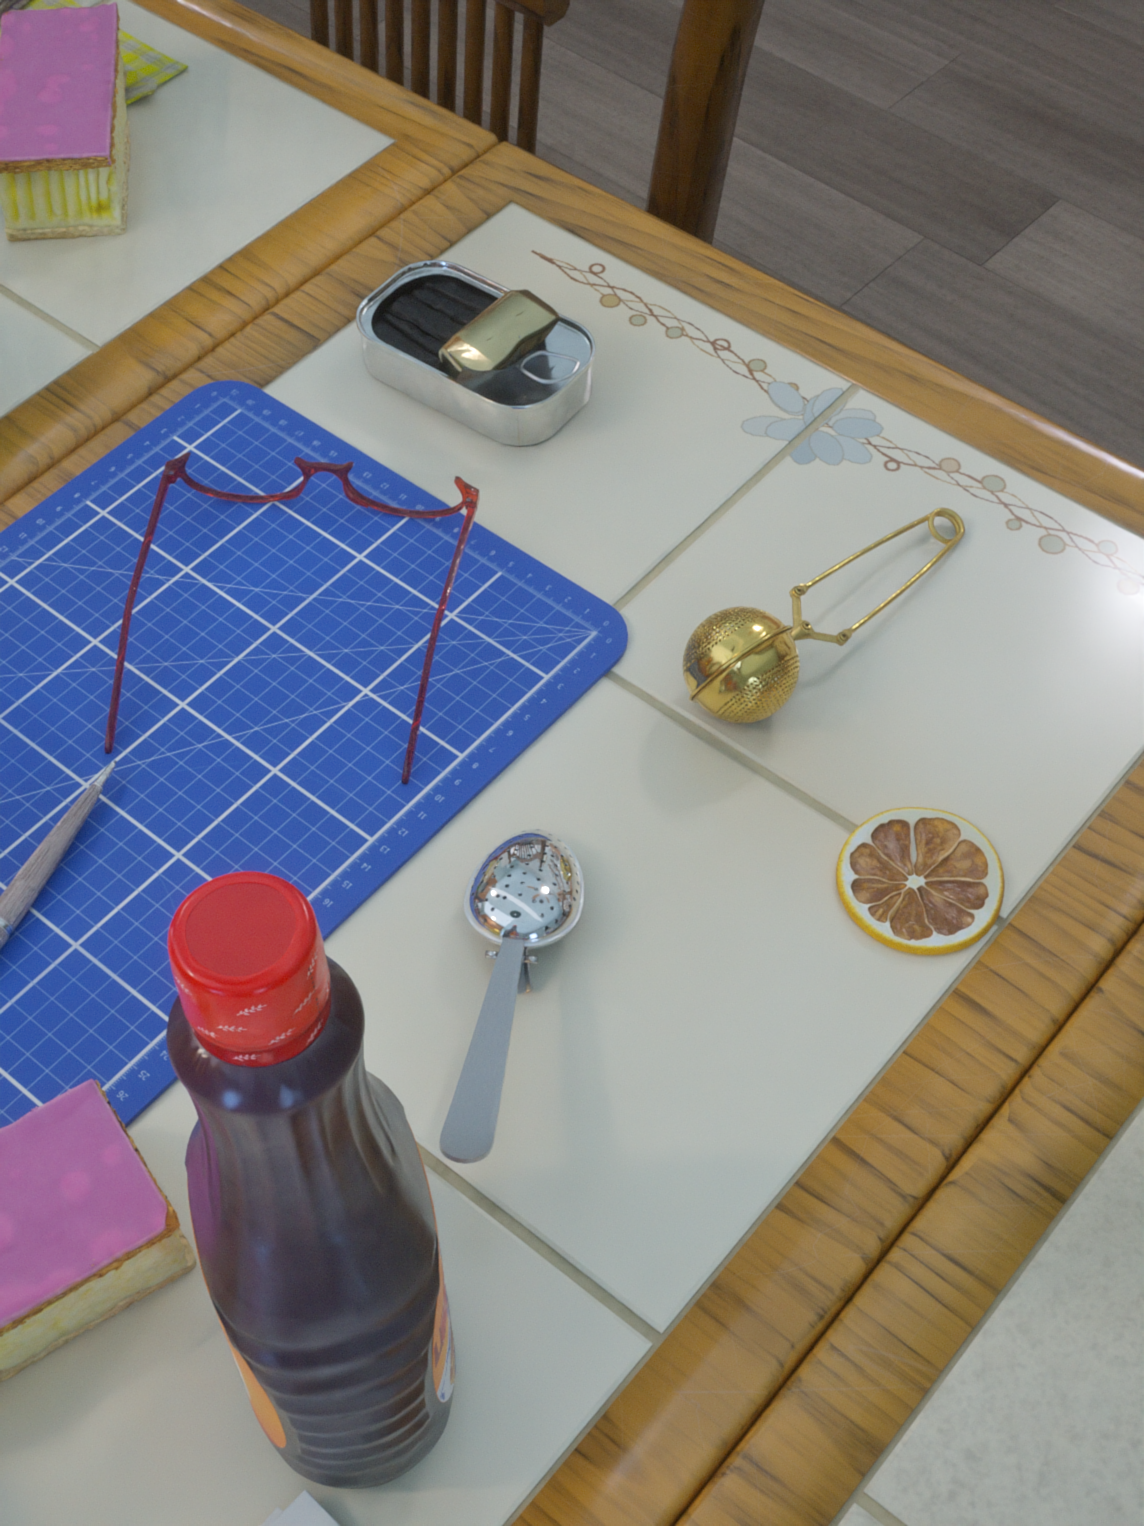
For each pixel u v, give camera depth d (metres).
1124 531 0.839
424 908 0.729
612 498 0.852
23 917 0.723
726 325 0.917
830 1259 0.648
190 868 0.736
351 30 1.238
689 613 0.813
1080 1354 0.629
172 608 0.811
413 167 0.986
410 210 0.967
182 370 0.905
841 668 0.796
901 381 0.894
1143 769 0.765
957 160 2.212
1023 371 2.008
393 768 0.763
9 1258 0.602
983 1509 0.600
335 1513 0.600
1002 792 0.759
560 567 0.828
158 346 0.909
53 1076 0.685
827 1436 0.613
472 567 0.824
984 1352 0.629
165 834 0.745
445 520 0.840
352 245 0.956
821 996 0.706
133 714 0.779
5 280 0.937
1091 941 0.719
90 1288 0.611
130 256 0.947
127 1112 0.677
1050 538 0.837
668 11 2.384
